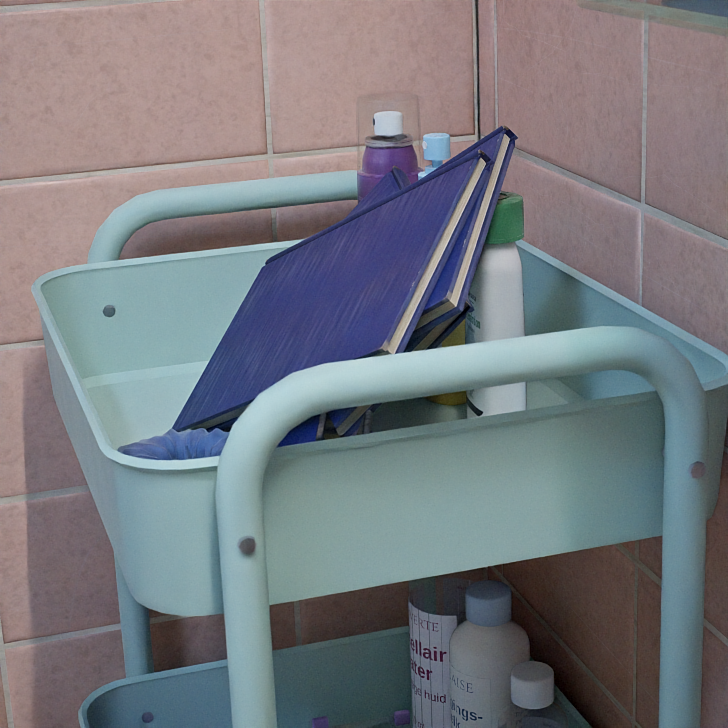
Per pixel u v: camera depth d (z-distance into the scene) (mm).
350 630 1121
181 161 987
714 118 745
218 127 987
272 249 975
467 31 1018
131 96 965
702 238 773
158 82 968
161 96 971
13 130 950
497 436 676
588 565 959
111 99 962
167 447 810
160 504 646
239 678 649
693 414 674
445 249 752
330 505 663
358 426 776
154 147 979
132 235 991
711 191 756
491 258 810
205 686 1050
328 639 1118
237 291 976
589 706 988
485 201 776
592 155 877
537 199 959
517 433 679
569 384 905
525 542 699
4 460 1009
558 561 1005
